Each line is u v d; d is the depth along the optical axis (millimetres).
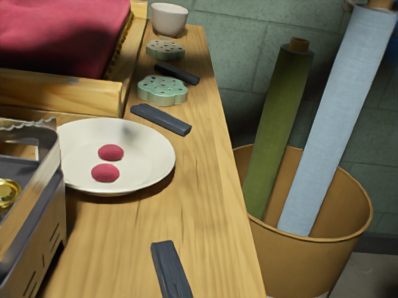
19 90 386
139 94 502
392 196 1381
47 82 385
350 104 700
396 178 1337
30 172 251
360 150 1264
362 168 1304
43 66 407
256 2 993
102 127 393
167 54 640
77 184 326
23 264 193
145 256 278
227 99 1136
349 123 724
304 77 814
